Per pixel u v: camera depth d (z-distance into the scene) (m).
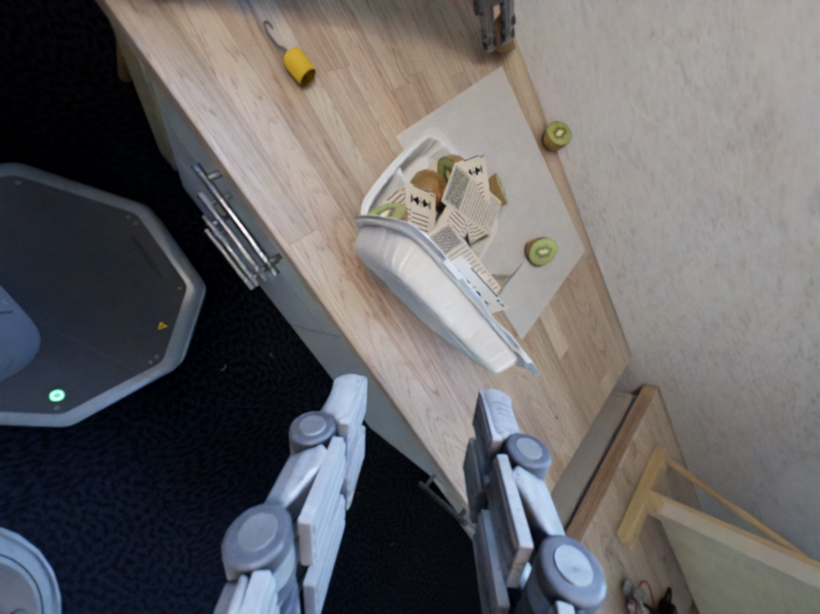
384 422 0.837
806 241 0.494
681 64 0.475
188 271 0.733
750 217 0.522
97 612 0.832
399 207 0.371
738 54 0.433
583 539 0.647
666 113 0.518
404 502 1.336
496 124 0.572
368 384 0.675
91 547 0.826
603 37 0.517
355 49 0.426
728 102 0.465
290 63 0.360
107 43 0.847
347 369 0.749
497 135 0.573
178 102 0.324
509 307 0.588
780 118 0.440
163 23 0.316
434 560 1.419
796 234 0.497
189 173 0.675
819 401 0.610
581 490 0.744
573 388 0.700
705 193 0.544
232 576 0.069
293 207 0.382
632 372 0.884
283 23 0.377
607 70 0.538
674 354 0.762
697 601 0.823
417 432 0.477
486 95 0.558
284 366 1.081
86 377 0.639
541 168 0.641
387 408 0.686
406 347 0.467
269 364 1.056
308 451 0.098
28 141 0.770
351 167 0.422
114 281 0.662
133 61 0.535
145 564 0.884
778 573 0.566
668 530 0.724
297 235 0.384
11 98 0.757
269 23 0.353
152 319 0.695
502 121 0.580
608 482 0.711
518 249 0.602
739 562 0.621
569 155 0.661
